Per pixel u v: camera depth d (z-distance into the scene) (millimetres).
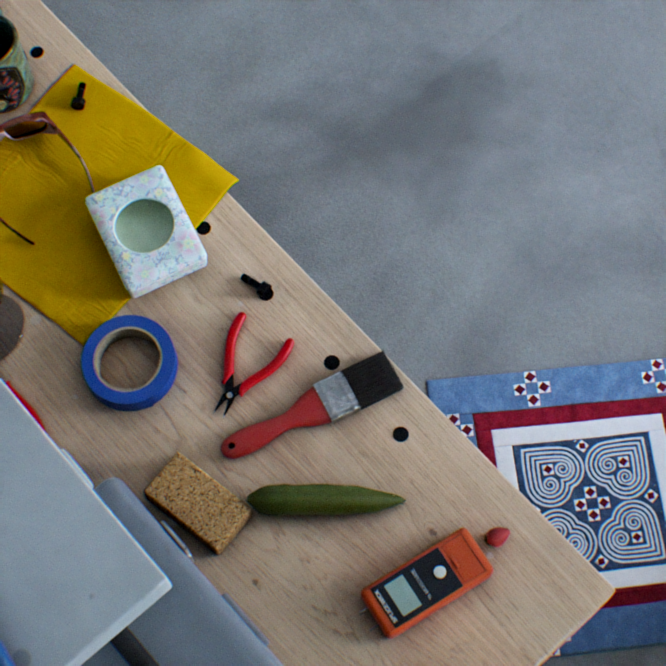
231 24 2874
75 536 772
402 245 2664
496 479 1563
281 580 1516
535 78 2819
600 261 2650
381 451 1577
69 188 1715
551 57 2841
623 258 2653
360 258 2652
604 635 2352
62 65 1791
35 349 1627
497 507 1549
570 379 2546
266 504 1513
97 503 780
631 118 2781
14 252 1678
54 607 755
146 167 1726
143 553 769
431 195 2708
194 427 1588
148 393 1578
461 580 1489
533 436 2501
